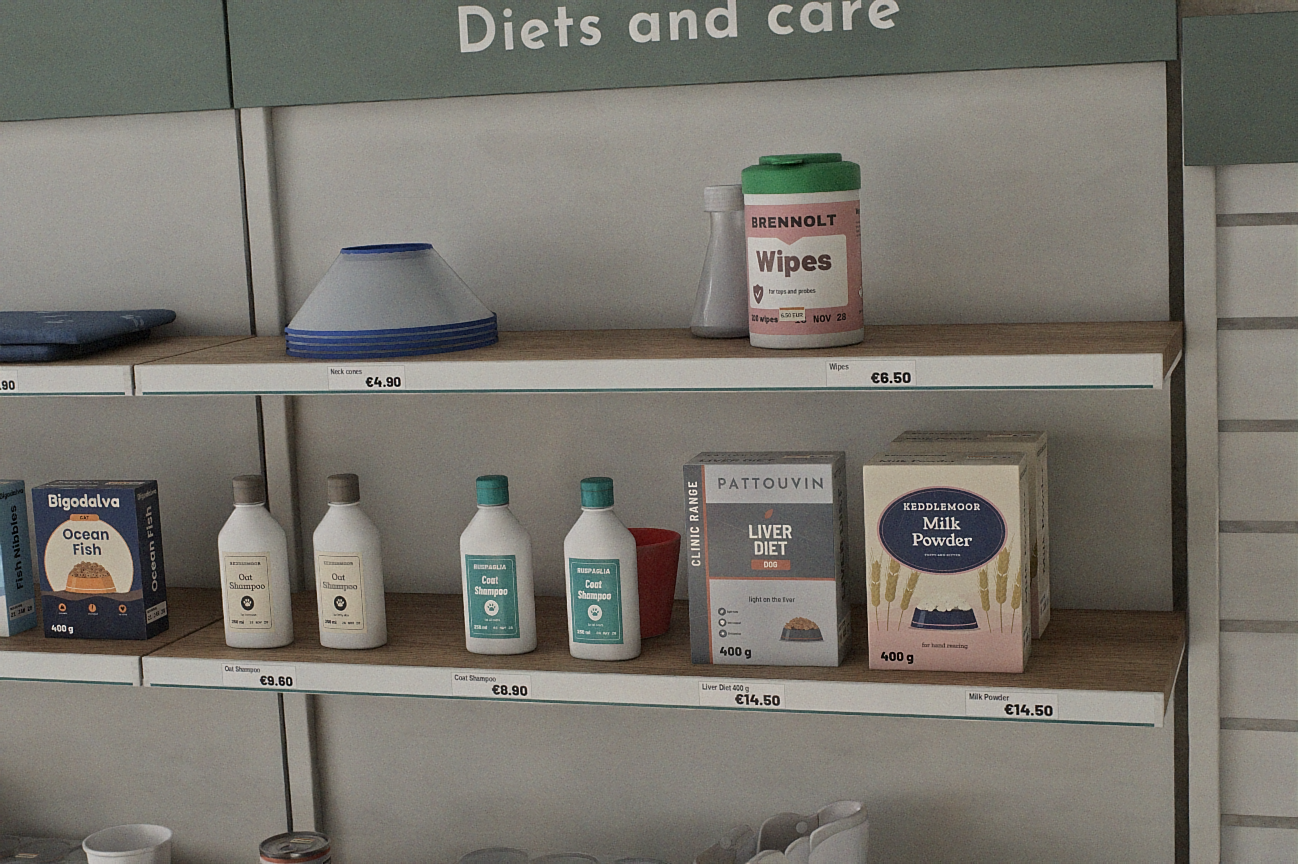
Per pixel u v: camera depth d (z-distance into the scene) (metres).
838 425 2.200
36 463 2.498
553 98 2.239
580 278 2.261
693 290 2.225
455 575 2.357
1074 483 2.136
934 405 2.167
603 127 2.228
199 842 2.510
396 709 2.404
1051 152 2.094
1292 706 2.105
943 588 1.926
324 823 2.455
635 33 2.166
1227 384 2.077
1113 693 1.845
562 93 2.235
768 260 1.978
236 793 2.484
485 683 2.024
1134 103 2.063
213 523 2.439
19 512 2.263
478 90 2.227
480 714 2.374
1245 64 1.994
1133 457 2.115
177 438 2.436
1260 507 2.085
